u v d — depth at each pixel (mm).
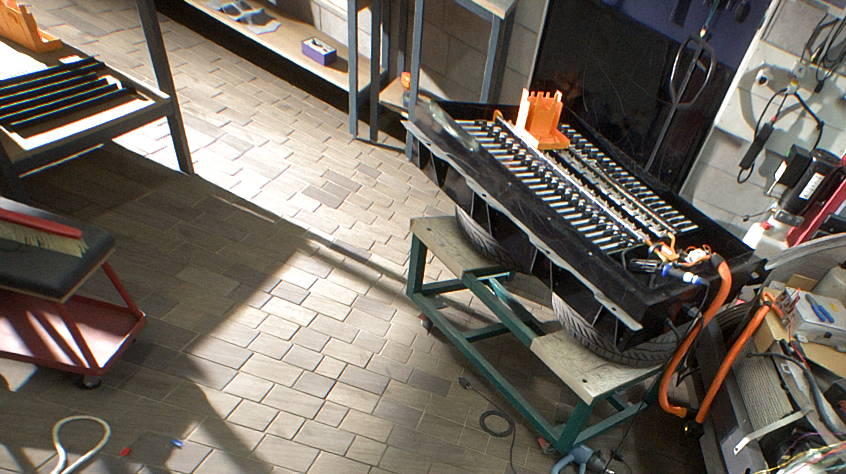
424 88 3817
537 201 1835
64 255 1604
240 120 3144
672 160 3890
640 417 2713
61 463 1639
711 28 3511
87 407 1781
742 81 3558
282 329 2262
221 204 2638
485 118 2187
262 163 2969
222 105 3168
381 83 3681
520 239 1902
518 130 2117
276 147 3113
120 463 1696
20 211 1653
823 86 3547
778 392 1951
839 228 2758
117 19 3293
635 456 2502
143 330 2034
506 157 1993
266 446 1881
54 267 1567
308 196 2936
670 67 3630
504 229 1934
